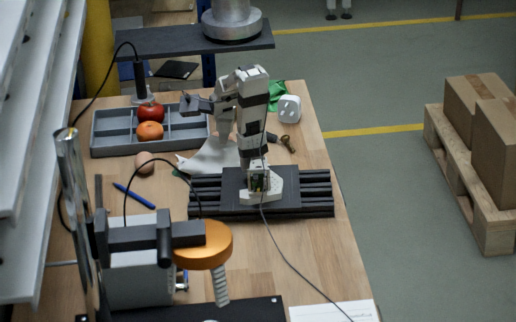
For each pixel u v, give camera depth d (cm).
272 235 174.9
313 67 418.0
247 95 171.2
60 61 181.0
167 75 308.6
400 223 311.3
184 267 133.8
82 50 228.6
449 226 308.4
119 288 155.1
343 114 378.7
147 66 316.7
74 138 124.2
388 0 483.7
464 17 460.0
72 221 130.9
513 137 280.5
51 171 145.3
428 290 280.4
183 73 309.4
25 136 127.0
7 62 116.8
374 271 289.8
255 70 170.2
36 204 137.4
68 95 169.5
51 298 161.6
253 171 174.0
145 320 153.7
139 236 133.9
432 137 345.8
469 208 313.0
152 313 155.2
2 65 114.6
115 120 216.3
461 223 309.5
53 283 165.2
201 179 187.5
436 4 476.3
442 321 268.0
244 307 155.5
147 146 202.1
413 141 357.5
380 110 380.2
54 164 147.2
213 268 134.3
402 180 334.1
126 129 209.3
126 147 201.7
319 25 458.9
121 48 228.5
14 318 157.2
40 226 132.4
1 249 127.9
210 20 228.3
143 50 226.8
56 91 169.7
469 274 286.0
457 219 311.6
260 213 179.1
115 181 193.9
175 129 210.7
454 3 476.5
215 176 188.4
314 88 400.0
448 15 463.1
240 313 154.2
